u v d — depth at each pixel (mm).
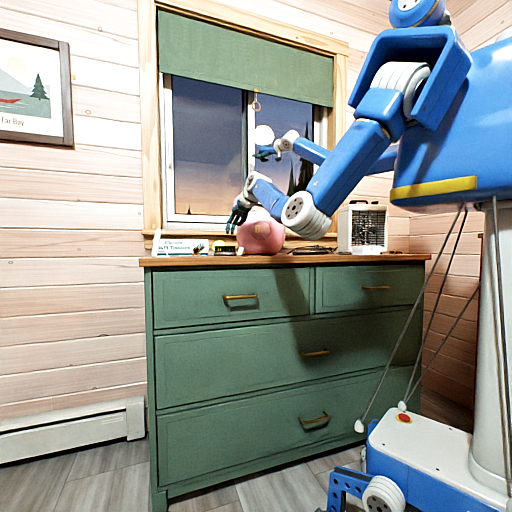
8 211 1088
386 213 1291
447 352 1610
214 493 993
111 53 1176
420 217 1752
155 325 855
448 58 479
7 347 1117
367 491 695
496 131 526
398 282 1192
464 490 624
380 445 757
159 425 878
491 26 1356
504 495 603
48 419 1131
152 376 865
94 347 1225
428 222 1701
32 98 1084
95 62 1158
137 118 1227
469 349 1495
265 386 1001
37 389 1160
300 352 1030
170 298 864
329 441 1126
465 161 561
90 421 1179
